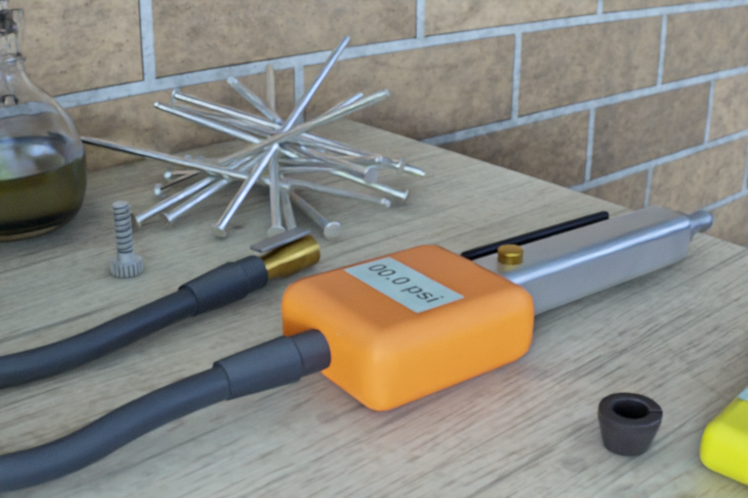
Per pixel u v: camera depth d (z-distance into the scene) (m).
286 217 0.495
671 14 0.983
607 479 0.298
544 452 0.312
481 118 0.829
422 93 0.772
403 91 0.758
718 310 0.412
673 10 0.984
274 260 0.428
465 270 0.371
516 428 0.326
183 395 0.309
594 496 0.289
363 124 0.694
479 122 0.829
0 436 0.316
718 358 0.371
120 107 0.598
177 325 0.396
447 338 0.334
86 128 0.586
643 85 0.984
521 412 0.335
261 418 0.331
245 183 0.498
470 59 0.798
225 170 0.515
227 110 0.534
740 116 1.153
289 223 0.489
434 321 0.334
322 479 0.298
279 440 0.318
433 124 0.791
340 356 0.334
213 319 0.401
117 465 0.303
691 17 1.012
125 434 0.296
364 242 0.482
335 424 0.328
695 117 1.077
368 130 0.679
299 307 0.353
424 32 0.754
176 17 0.605
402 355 0.323
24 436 0.316
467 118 0.817
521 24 0.828
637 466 0.304
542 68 0.865
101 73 0.582
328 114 0.490
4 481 0.279
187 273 0.445
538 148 0.895
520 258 0.387
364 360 0.323
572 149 0.932
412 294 0.350
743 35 1.103
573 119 0.919
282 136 0.502
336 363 0.337
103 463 0.303
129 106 0.602
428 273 0.368
